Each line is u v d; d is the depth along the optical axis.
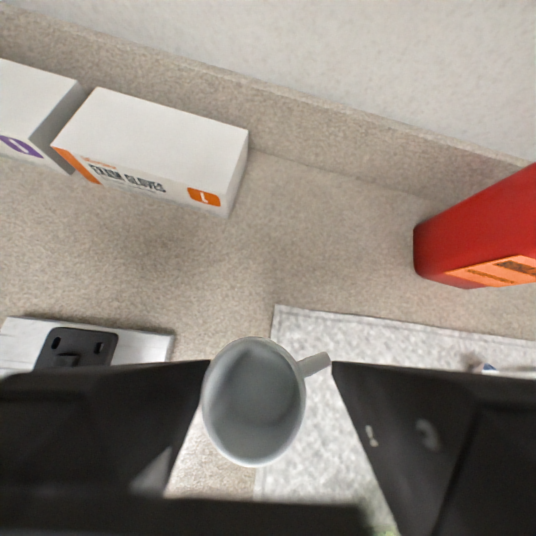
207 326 0.255
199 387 0.104
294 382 0.132
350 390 0.093
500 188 0.222
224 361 0.123
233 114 0.300
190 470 0.210
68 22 0.253
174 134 0.262
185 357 0.242
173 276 0.270
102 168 0.255
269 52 0.249
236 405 0.139
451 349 0.279
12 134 0.235
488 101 0.243
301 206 0.328
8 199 0.276
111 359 0.216
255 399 0.146
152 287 0.262
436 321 0.293
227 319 0.261
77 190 0.292
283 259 0.296
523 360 0.286
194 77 0.265
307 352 0.256
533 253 0.192
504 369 0.279
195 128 0.269
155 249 0.278
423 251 0.302
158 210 0.297
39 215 0.274
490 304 0.312
